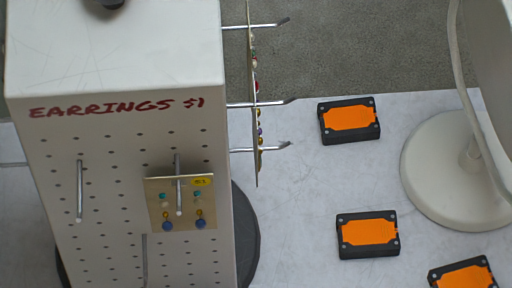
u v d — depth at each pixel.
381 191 1.321
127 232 1.080
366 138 1.345
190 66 0.889
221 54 0.895
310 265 1.280
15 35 0.900
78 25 0.904
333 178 1.328
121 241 1.094
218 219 1.072
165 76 0.885
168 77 0.884
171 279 1.176
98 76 0.884
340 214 1.289
